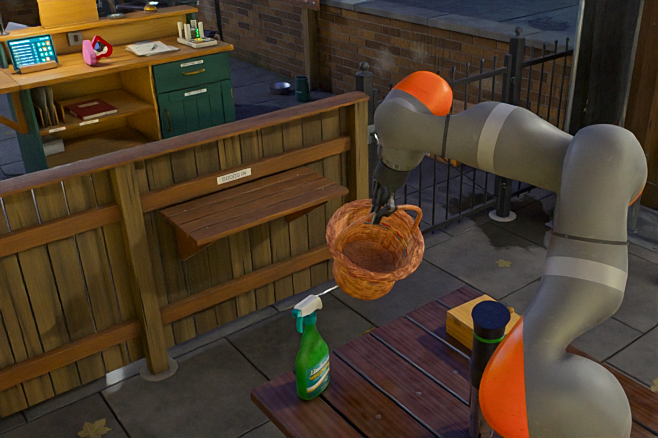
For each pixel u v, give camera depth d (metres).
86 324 2.788
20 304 2.592
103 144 4.443
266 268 3.232
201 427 2.705
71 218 2.556
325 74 6.645
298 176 3.028
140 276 2.774
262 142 2.998
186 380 2.958
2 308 2.556
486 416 1.165
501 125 1.276
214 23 8.177
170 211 2.747
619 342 3.088
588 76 3.832
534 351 1.131
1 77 3.884
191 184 2.812
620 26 3.721
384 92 6.009
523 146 1.263
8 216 2.453
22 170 5.161
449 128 1.318
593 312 1.134
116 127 4.725
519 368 1.130
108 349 2.891
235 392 2.880
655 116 4.063
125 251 2.765
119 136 4.569
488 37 4.862
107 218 2.642
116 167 2.553
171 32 4.726
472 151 1.315
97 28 4.422
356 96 3.147
